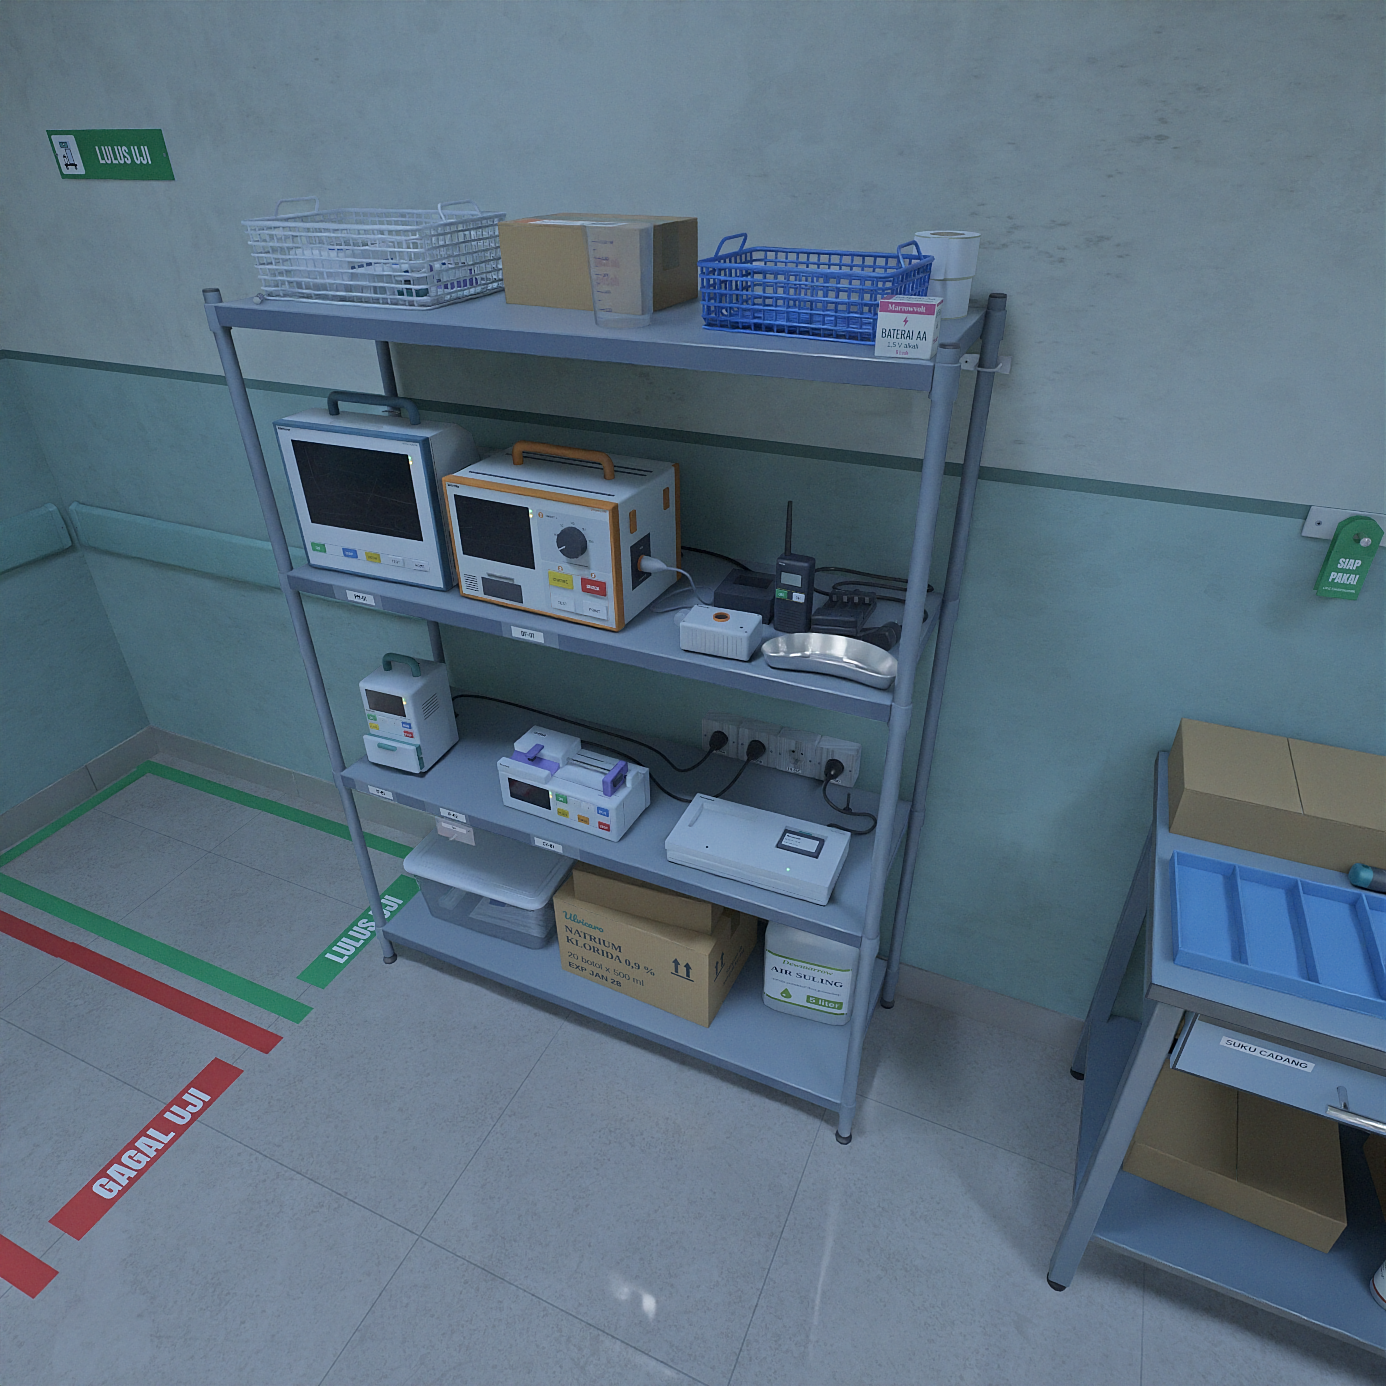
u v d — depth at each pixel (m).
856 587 1.577
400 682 1.816
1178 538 1.385
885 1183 1.736
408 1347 1.513
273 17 1.572
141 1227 1.683
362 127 1.604
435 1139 1.821
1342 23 1.044
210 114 1.718
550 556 1.428
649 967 1.881
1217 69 1.107
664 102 1.381
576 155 1.475
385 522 1.549
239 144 1.724
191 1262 1.630
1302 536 1.315
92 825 2.651
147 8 1.663
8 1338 1.531
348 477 1.530
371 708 1.841
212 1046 2.011
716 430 1.610
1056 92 1.182
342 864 2.500
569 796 1.696
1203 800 1.323
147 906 2.374
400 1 1.470
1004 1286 1.581
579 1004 1.951
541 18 1.395
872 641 1.383
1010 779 1.712
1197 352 1.258
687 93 1.362
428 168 1.591
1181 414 1.302
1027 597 1.526
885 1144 1.802
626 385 1.639
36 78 1.844
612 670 1.988
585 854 1.694
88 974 2.186
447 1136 1.827
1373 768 1.359
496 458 1.530
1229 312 1.221
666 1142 1.810
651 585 1.507
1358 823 1.255
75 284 2.084
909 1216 1.683
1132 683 1.525
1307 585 1.344
